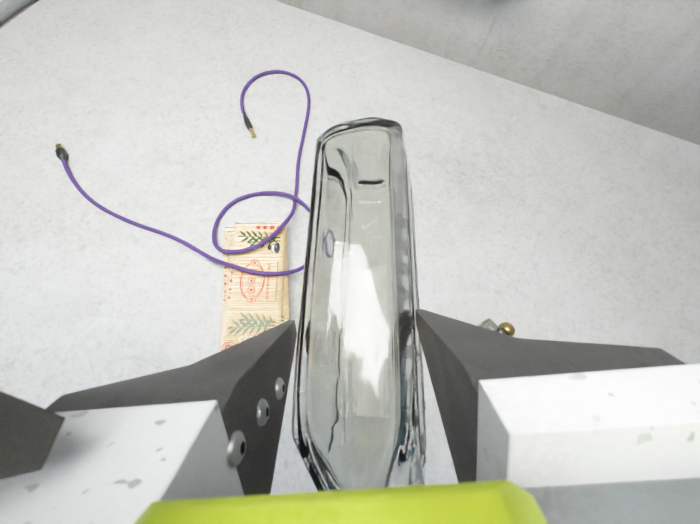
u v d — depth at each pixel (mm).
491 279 418
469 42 678
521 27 620
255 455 69
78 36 534
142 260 396
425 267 419
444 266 421
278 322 360
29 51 514
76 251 395
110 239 404
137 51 531
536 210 464
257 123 490
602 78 642
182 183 442
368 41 579
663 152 525
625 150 521
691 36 540
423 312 109
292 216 416
